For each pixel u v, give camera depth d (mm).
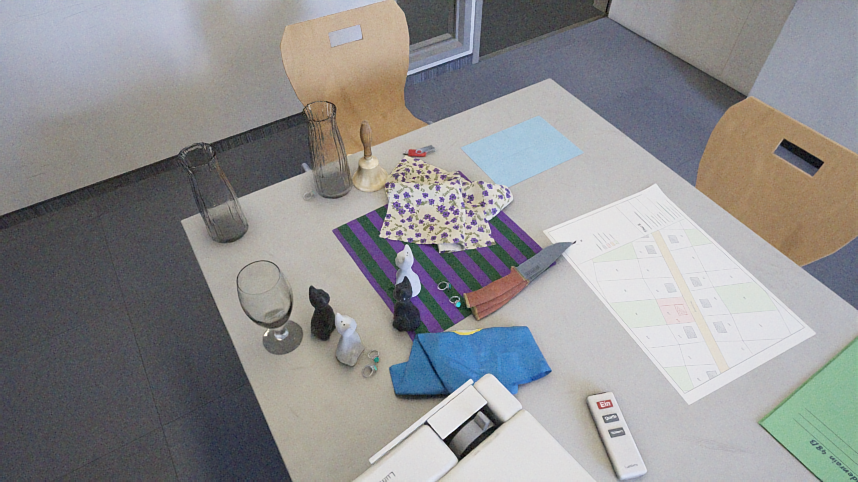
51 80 1886
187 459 1562
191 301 1911
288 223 1146
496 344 942
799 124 1228
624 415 875
